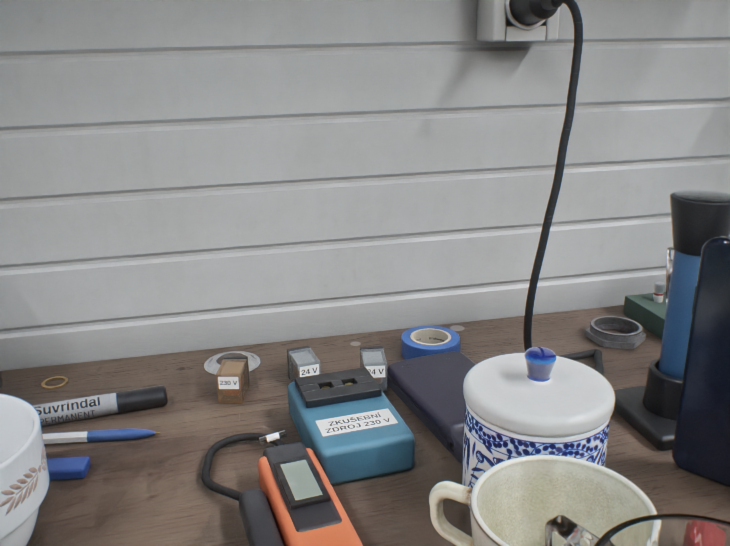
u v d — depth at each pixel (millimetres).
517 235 762
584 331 737
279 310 729
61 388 636
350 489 490
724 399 468
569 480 390
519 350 697
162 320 706
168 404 606
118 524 458
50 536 448
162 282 692
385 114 692
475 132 716
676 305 530
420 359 643
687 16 727
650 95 746
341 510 429
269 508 439
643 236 798
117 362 685
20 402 445
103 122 635
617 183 770
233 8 629
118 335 699
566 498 392
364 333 742
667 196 789
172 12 619
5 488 382
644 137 759
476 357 683
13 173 631
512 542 394
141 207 666
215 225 686
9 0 589
